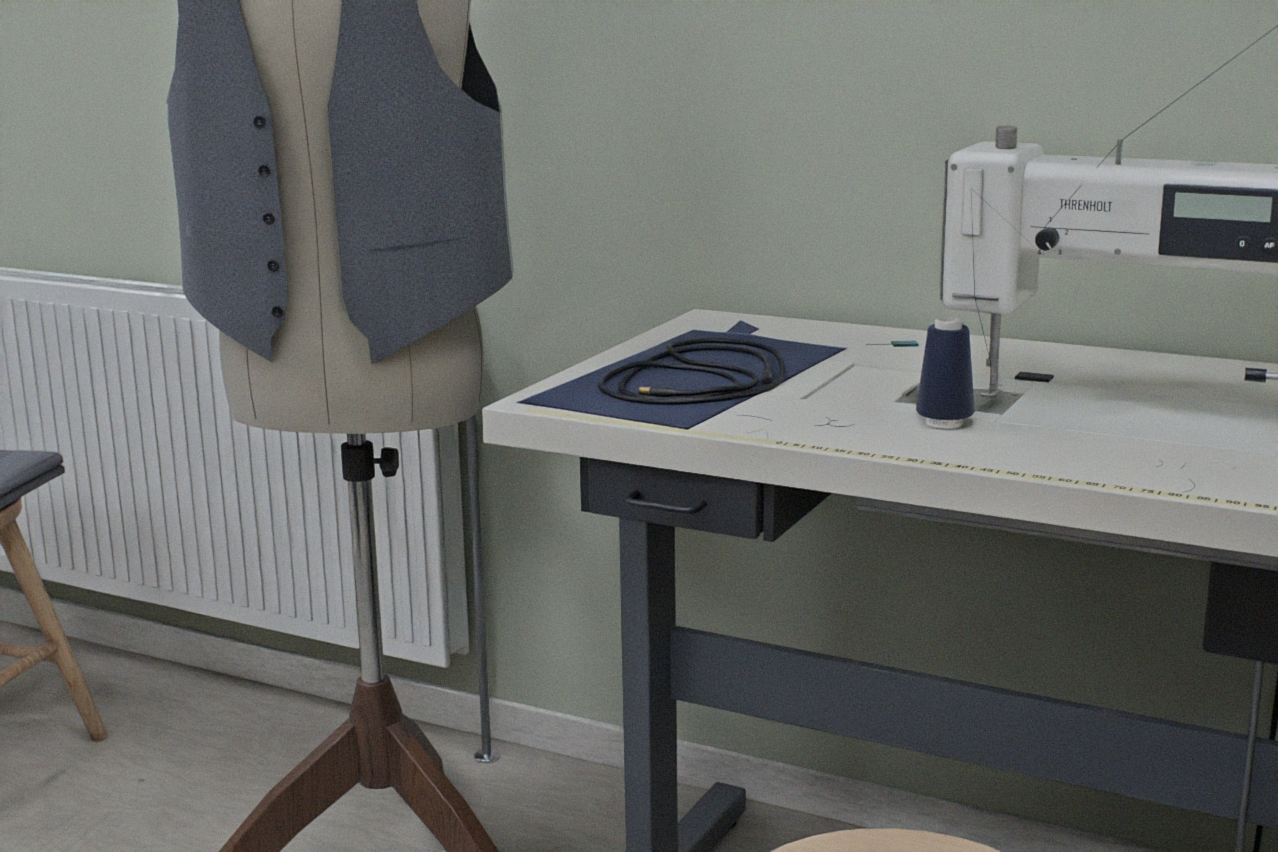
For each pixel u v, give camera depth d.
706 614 2.414
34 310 2.749
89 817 2.441
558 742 2.598
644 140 2.250
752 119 2.167
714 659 2.070
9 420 2.853
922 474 1.564
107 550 2.826
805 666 2.010
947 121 2.046
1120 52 1.927
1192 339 1.979
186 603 2.776
